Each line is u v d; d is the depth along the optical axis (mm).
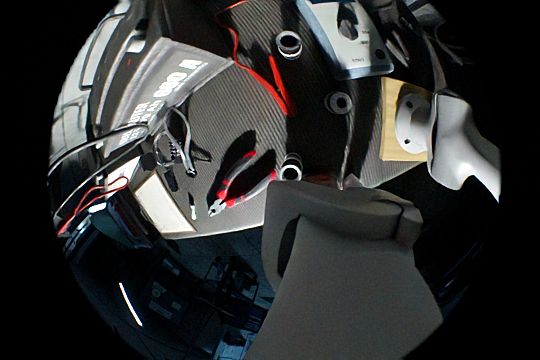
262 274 2065
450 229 704
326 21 121
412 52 120
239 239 1719
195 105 249
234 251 1878
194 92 238
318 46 173
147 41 61
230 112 245
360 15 100
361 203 60
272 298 2666
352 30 107
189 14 101
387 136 195
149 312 2222
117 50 51
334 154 244
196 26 117
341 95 158
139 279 3422
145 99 140
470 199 569
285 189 85
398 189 1082
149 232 547
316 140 240
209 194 333
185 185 340
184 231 435
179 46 93
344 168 250
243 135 259
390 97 168
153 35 58
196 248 2135
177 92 196
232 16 161
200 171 310
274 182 103
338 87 197
